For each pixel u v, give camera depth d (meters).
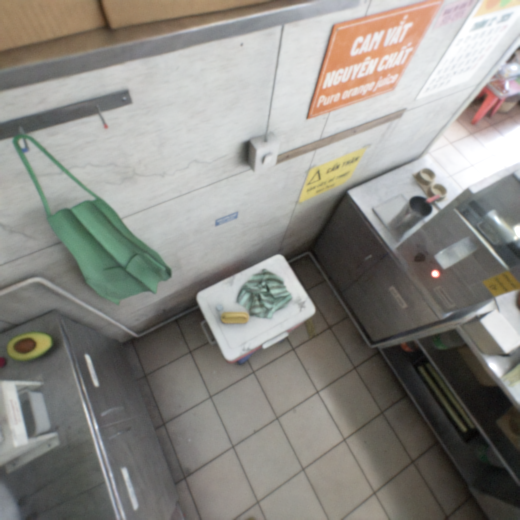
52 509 0.872
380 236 1.427
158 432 1.704
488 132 2.972
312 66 0.737
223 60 0.607
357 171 1.430
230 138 0.811
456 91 1.234
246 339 1.388
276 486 1.651
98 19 0.272
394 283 1.476
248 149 0.889
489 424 1.428
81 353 1.148
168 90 0.603
